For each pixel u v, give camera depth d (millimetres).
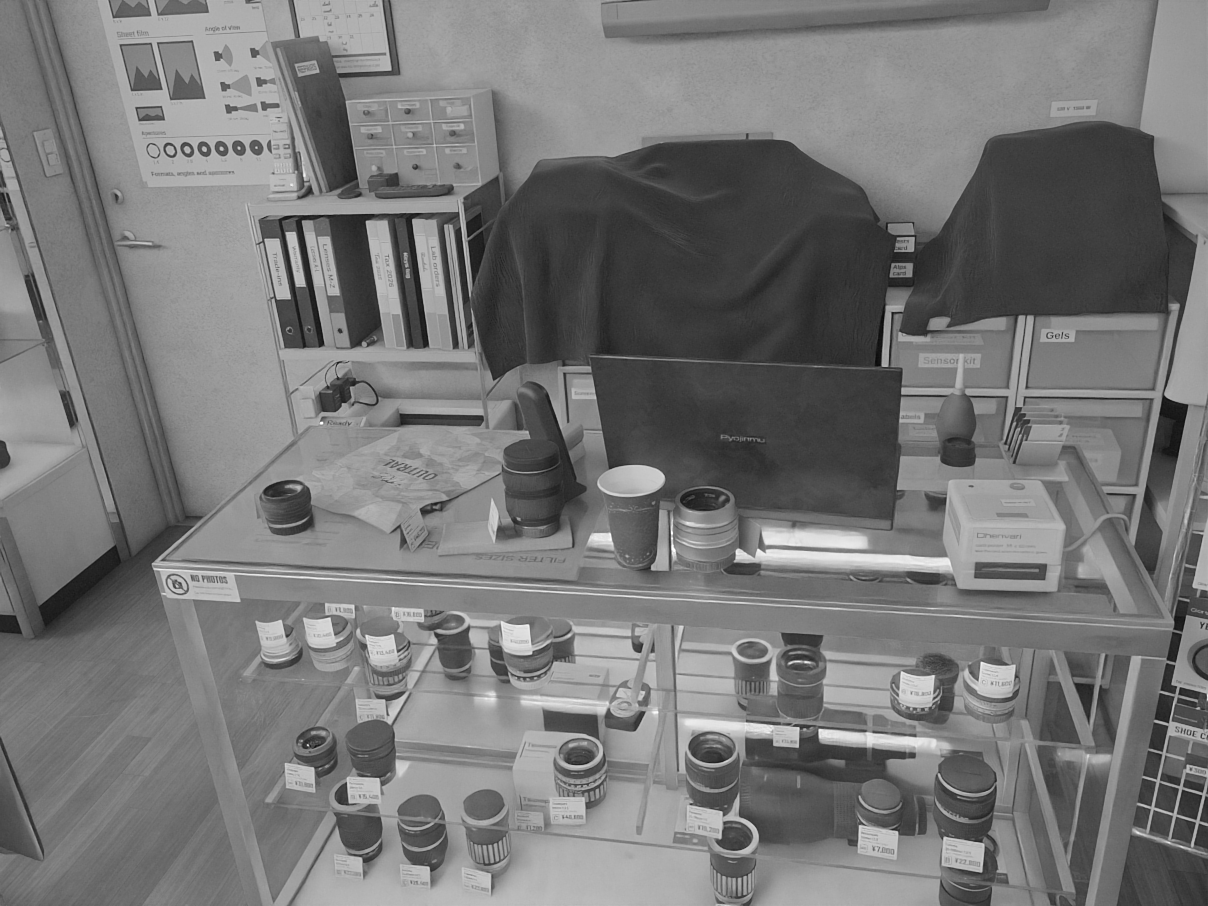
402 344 2360
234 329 3122
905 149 2276
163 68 2813
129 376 3201
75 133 2914
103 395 3096
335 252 2301
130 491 3231
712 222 2185
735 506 1225
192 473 3389
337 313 2360
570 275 2184
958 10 2072
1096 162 2054
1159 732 2241
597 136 2399
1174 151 2136
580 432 1513
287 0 2411
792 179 2153
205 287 3080
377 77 2445
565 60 2341
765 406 1193
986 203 2097
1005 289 2018
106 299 3097
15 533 2789
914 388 2138
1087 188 2037
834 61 2229
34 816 2226
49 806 2251
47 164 2842
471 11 2337
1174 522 2071
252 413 3240
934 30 2166
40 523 2876
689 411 1229
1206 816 2021
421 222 2237
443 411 2709
